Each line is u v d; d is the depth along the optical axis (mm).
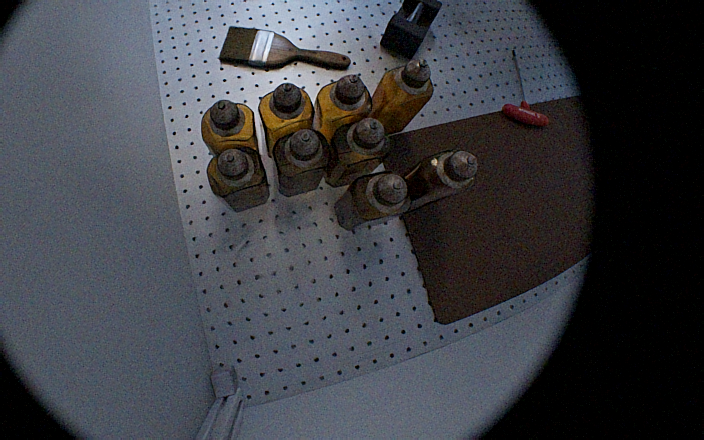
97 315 171
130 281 225
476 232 393
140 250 259
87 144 213
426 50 481
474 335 354
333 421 264
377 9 507
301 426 270
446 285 375
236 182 303
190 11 513
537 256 381
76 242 172
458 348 335
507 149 426
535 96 456
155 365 222
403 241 396
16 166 135
